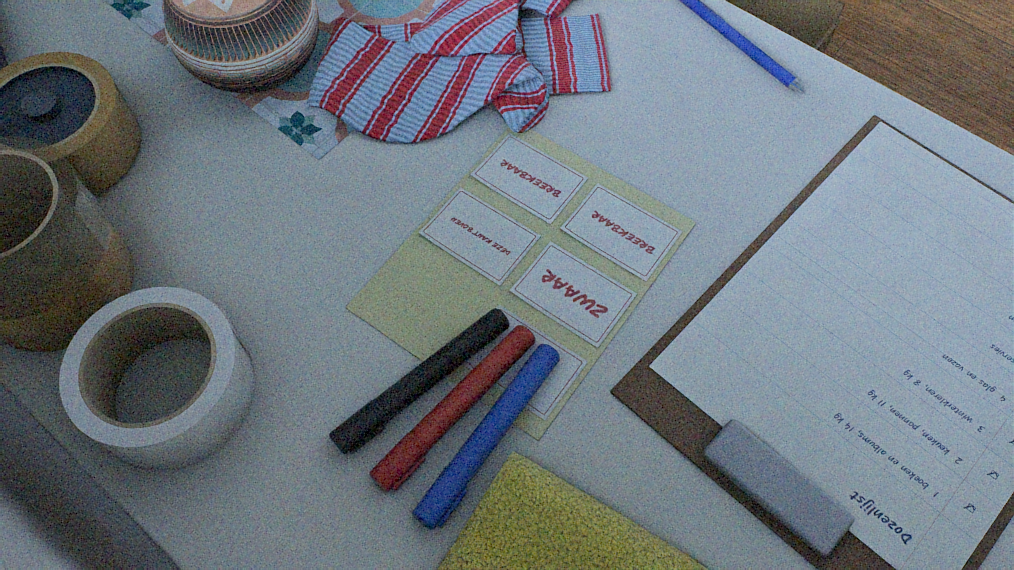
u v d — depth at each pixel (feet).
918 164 2.060
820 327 1.851
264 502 1.690
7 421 2.551
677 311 1.888
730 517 1.669
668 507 1.679
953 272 1.915
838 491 1.678
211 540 1.655
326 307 1.899
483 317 1.821
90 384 1.681
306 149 2.110
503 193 2.037
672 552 1.591
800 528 1.616
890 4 5.738
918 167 2.056
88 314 1.810
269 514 1.678
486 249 1.962
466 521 1.669
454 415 1.721
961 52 5.524
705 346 1.831
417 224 2.004
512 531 1.609
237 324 1.880
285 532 1.661
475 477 1.711
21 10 2.353
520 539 1.604
